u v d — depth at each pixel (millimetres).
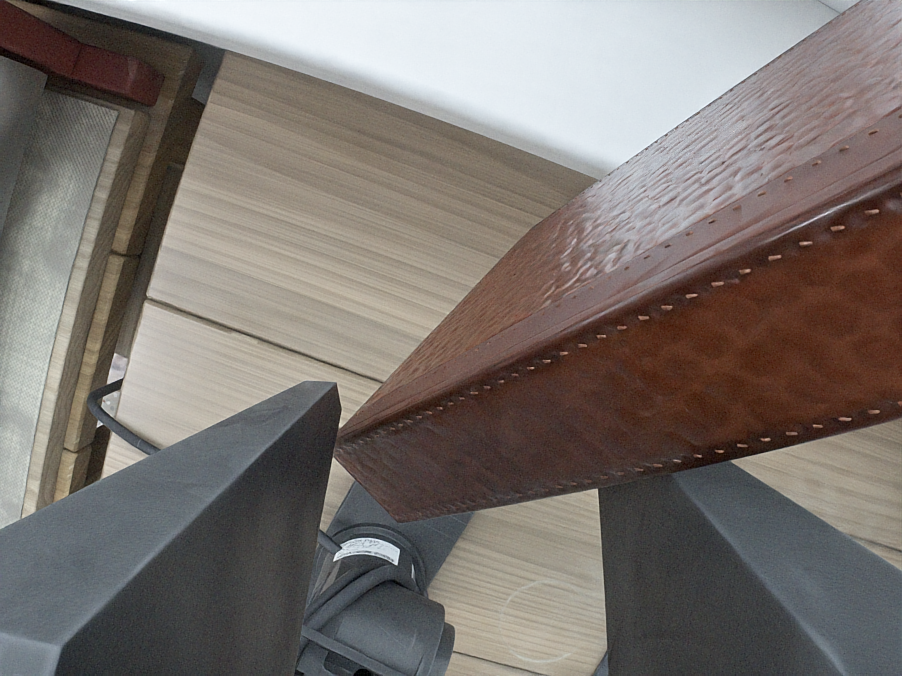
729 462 92
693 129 131
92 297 424
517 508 422
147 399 404
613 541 113
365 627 283
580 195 178
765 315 61
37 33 316
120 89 372
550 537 425
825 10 222
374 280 399
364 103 384
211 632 66
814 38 116
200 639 63
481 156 391
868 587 53
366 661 269
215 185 388
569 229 141
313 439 114
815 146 65
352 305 400
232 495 73
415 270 399
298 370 405
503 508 421
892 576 55
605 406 82
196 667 62
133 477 71
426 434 112
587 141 226
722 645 61
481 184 393
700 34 222
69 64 358
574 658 439
